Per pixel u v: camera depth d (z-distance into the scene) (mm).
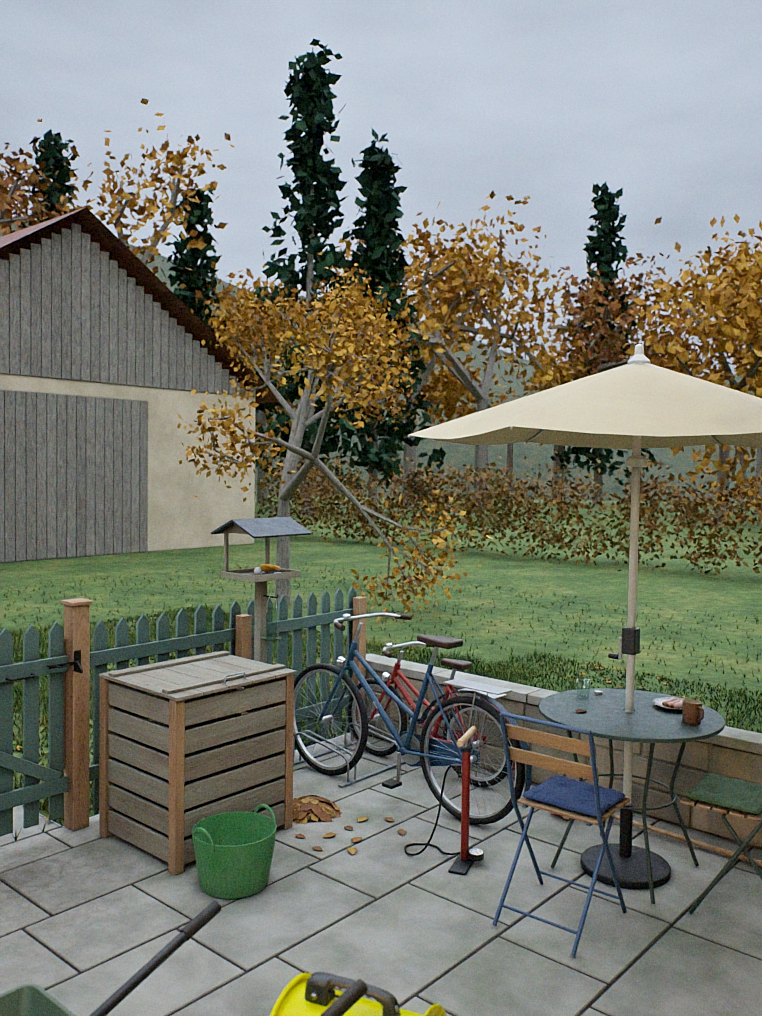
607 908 3602
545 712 3891
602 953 3266
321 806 4515
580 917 3526
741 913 3577
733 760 4266
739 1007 2949
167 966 3139
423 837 4267
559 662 8025
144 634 4591
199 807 3940
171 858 3842
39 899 3605
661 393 3420
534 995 2999
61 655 4237
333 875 3856
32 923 3423
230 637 5003
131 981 2223
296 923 3447
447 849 4136
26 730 4116
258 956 3211
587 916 3535
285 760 4316
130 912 3511
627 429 3072
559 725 3301
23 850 4059
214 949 3256
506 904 3623
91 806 4554
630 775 3934
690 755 4408
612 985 3064
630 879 3788
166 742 3876
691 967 3183
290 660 8068
